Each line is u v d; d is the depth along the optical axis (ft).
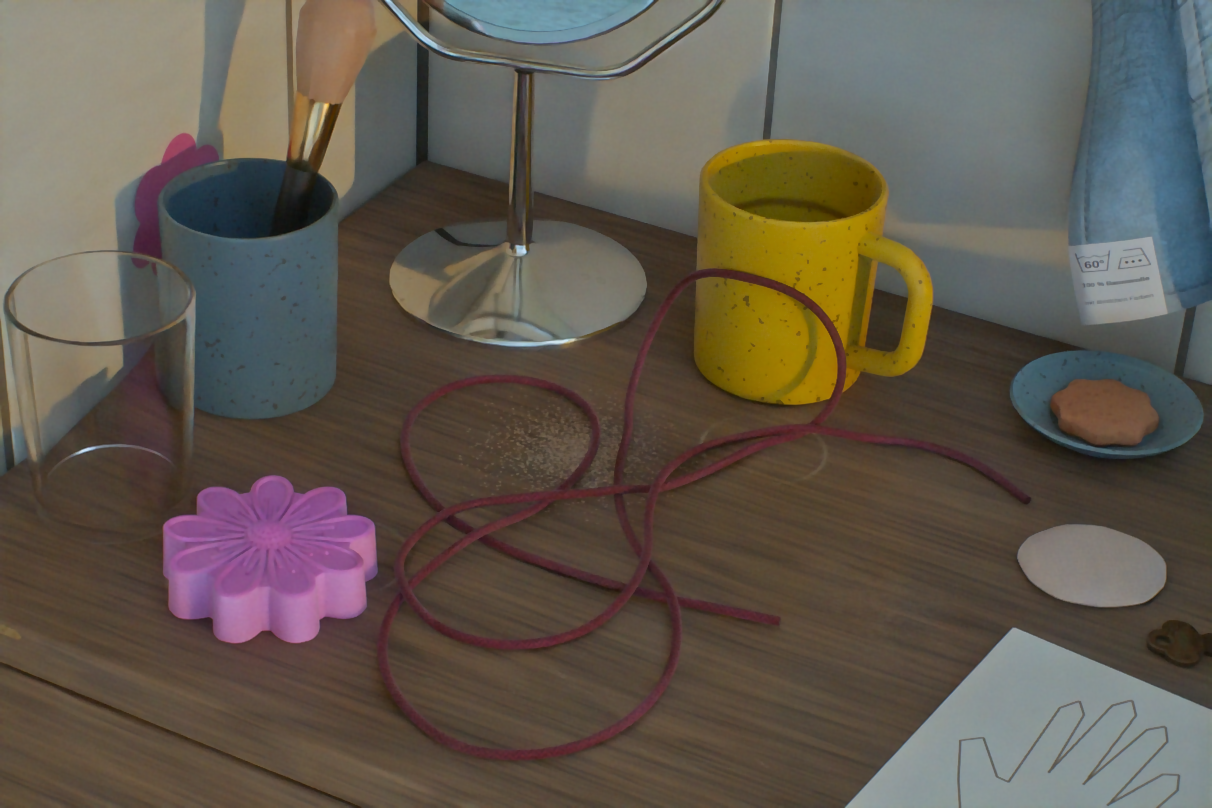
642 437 3.361
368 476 3.253
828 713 2.890
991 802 2.754
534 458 3.307
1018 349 3.602
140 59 3.264
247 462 3.267
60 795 3.081
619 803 2.742
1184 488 3.318
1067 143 3.500
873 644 3.003
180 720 2.893
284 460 3.275
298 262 3.241
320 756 2.807
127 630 2.958
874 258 3.320
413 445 3.319
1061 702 2.907
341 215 3.865
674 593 3.032
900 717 2.889
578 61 3.818
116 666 2.906
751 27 3.648
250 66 3.509
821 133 3.678
